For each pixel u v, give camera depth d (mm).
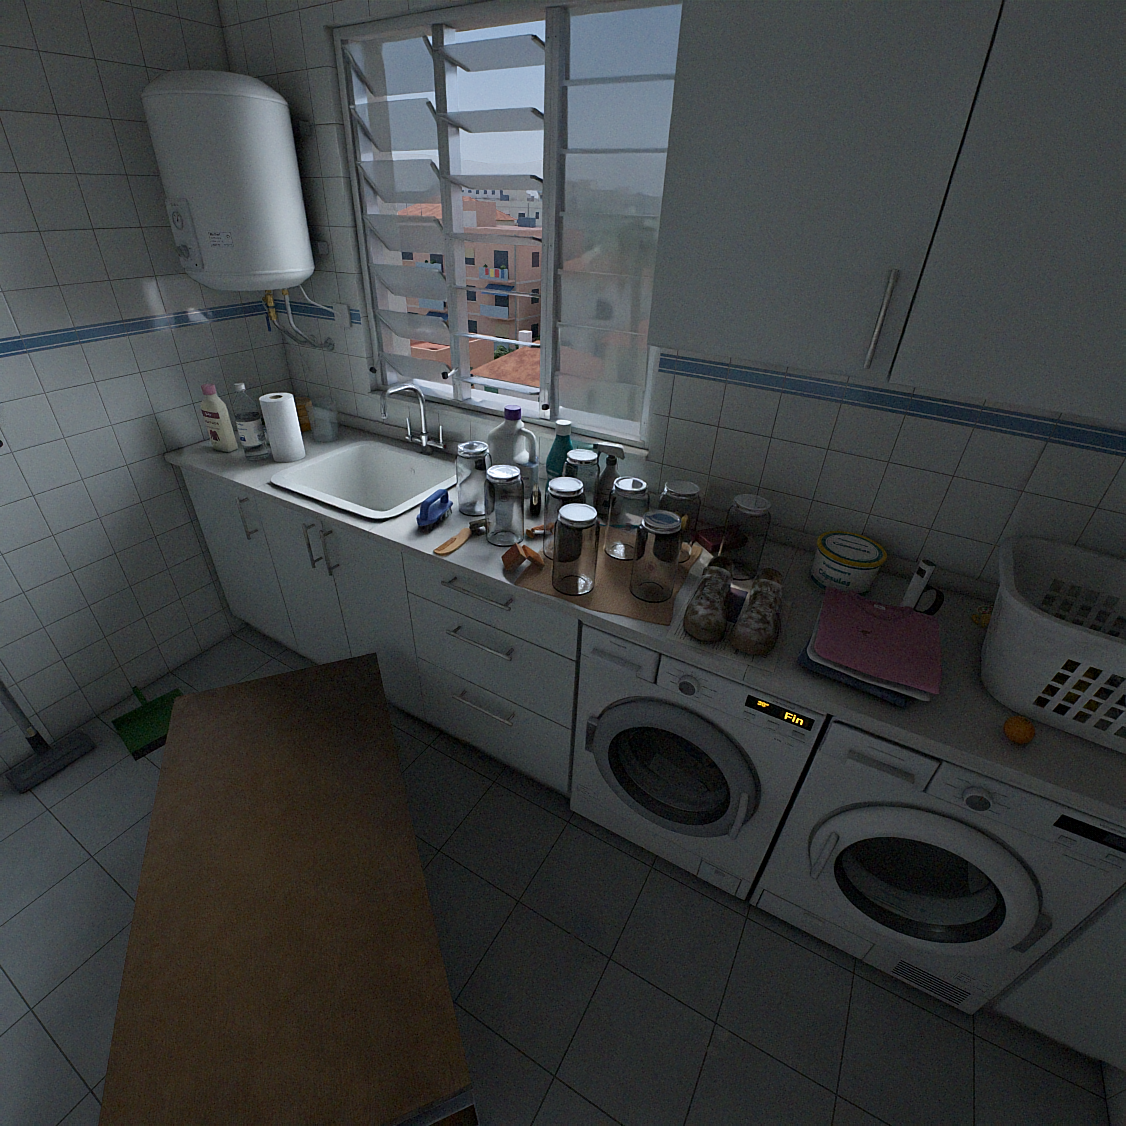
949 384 1003
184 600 2317
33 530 1781
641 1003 1409
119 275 1778
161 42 1667
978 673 1189
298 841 1294
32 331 1627
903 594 1437
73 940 1464
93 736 2048
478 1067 1286
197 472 1992
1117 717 1070
